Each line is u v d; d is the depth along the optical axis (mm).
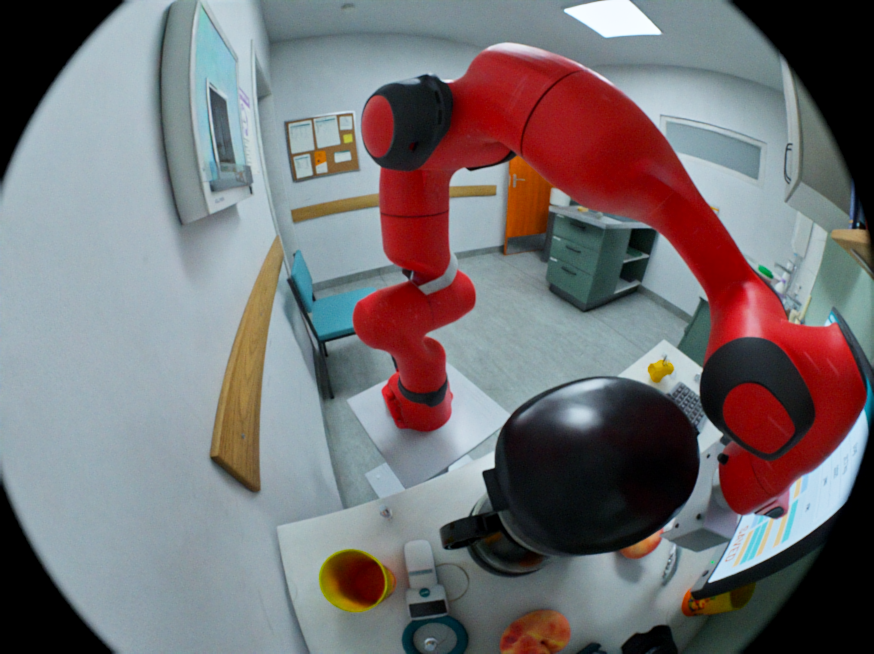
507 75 134
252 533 277
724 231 130
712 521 110
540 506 140
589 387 217
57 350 65
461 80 170
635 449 157
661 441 157
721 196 1205
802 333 52
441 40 1620
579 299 2122
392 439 638
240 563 206
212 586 132
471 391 758
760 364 76
